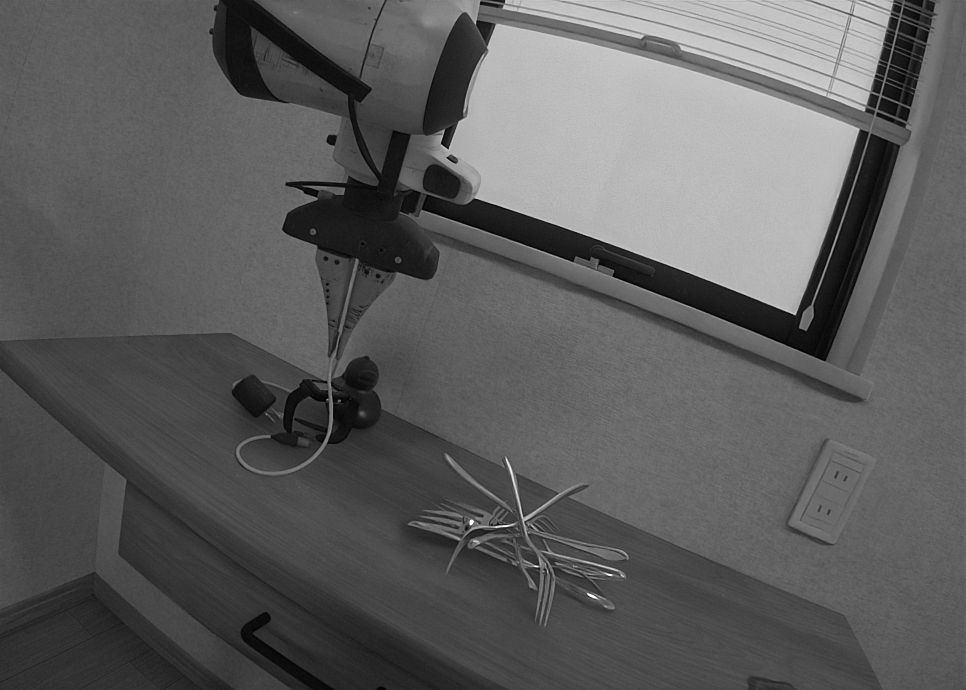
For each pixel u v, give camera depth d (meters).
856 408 0.604
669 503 0.683
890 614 0.597
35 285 0.758
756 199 0.752
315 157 0.812
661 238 0.799
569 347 0.711
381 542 0.460
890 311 0.584
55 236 0.761
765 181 0.745
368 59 0.315
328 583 0.380
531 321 0.725
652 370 0.681
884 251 0.593
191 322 0.912
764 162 0.744
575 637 0.418
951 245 0.553
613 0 0.791
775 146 0.736
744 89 0.743
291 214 0.484
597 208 0.826
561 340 0.714
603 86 0.808
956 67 0.522
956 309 0.557
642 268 0.766
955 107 0.535
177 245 0.915
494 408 0.748
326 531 0.444
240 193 0.862
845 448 0.604
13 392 0.778
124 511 0.455
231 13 0.291
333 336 0.552
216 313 0.892
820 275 0.719
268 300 0.854
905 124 0.634
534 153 0.849
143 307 0.952
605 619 0.458
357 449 0.629
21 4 0.551
